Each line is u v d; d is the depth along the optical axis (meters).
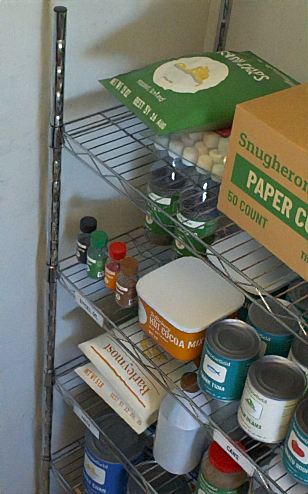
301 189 1.184
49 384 2.009
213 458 1.616
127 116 1.664
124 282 1.673
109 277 1.695
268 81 1.432
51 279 1.788
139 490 1.956
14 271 1.850
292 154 1.176
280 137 1.187
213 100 1.383
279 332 1.488
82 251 1.757
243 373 1.454
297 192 1.193
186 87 1.407
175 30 1.737
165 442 1.743
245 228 1.324
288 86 1.445
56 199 1.658
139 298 1.593
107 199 1.911
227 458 1.618
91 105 1.708
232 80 1.418
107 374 1.860
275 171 1.219
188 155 1.452
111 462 2.010
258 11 1.651
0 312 1.900
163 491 1.958
